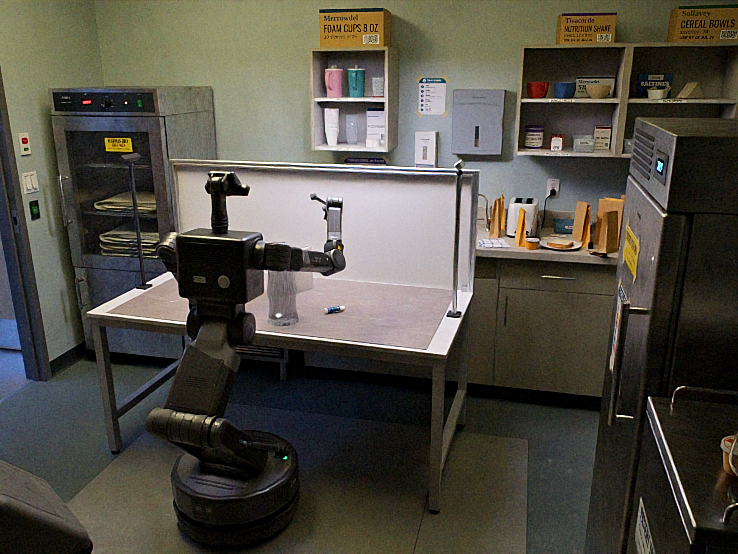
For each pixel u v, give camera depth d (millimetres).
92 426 3439
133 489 2916
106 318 2936
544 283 3381
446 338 2653
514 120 3735
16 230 3665
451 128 3834
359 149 3687
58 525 1608
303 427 3419
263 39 3952
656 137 1636
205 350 2395
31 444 3275
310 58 3604
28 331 3842
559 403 3630
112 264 3899
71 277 4118
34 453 3197
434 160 3815
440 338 2654
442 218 3165
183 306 3025
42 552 1587
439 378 2550
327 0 3793
